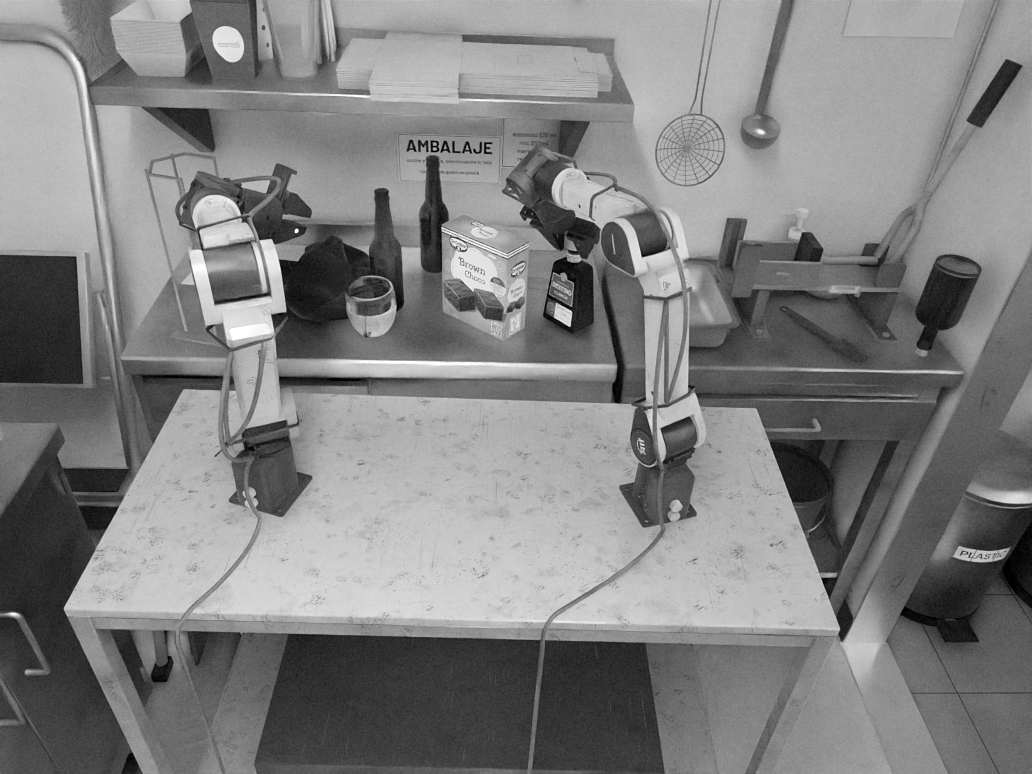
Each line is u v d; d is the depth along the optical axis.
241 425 1.085
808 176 1.680
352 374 1.406
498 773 1.433
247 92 1.262
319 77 1.333
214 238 0.904
